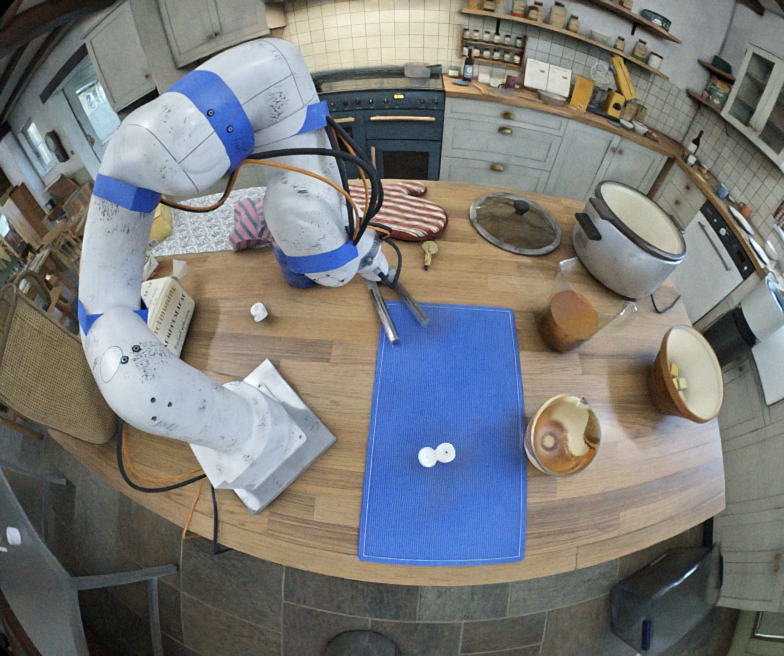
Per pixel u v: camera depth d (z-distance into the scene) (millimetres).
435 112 1398
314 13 1093
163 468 362
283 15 1052
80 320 158
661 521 307
